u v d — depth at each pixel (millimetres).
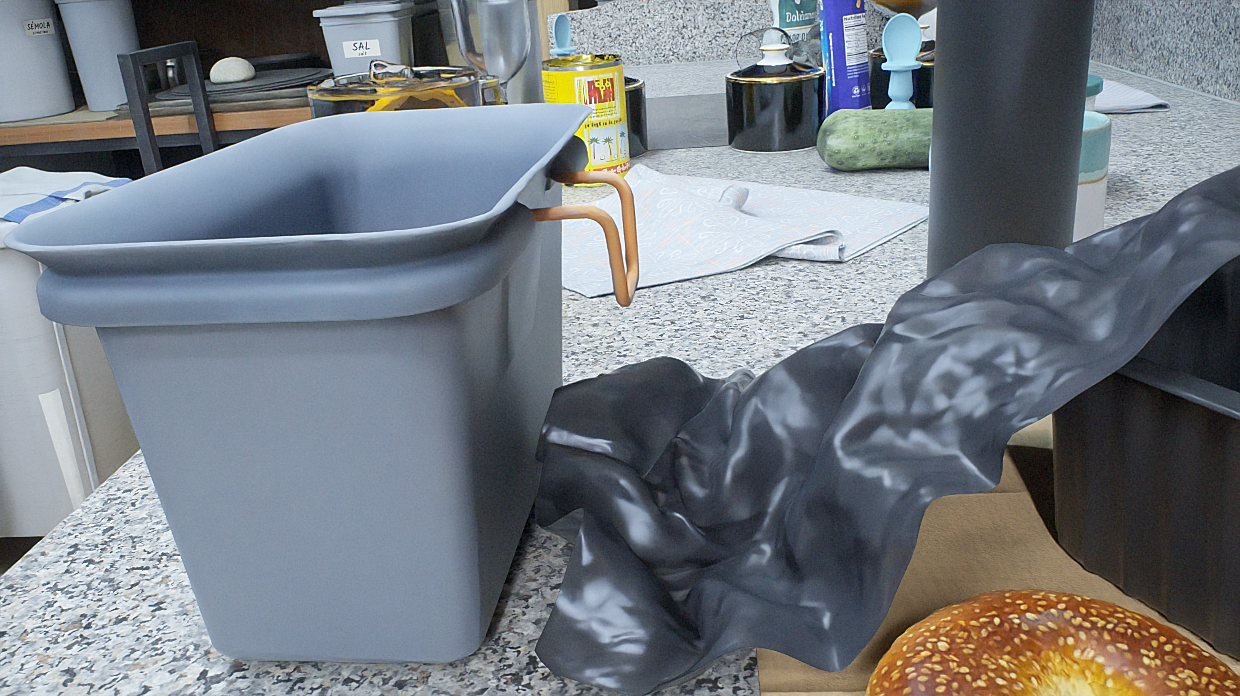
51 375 1845
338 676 309
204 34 2902
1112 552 308
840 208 780
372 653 305
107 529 403
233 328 259
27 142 2206
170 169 341
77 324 253
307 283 243
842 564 289
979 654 245
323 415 269
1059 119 494
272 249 238
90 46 2258
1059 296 300
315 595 299
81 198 1838
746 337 547
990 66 489
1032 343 275
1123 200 750
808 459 336
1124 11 1338
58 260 248
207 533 291
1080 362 264
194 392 271
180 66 2513
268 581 298
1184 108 1073
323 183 422
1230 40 1077
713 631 294
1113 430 291
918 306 305
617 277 318
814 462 301
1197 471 268
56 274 258
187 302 247
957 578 325
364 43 2124
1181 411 266
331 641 305
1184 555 281
